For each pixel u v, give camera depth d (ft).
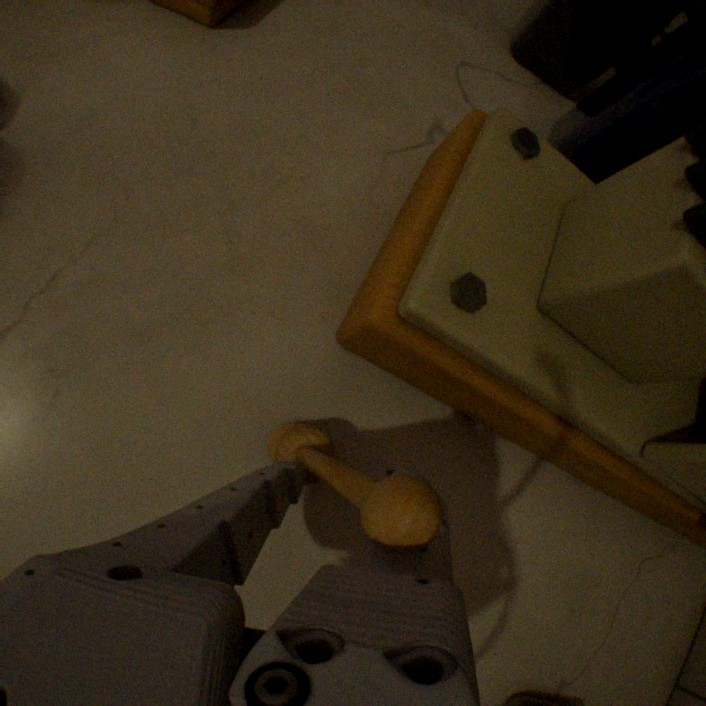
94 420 0.449
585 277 0.371
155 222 0.502
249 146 0.555
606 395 0.460
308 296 0.554
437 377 0.480
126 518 0.444
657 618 0.708
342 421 0.546
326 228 0.575
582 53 0.678
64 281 0.455
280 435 0.458
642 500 0.587
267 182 0.557
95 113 0.488
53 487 0.420
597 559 0.661
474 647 0.562
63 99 0.474
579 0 0.577
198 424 0.489
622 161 0.599
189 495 0.473
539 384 0.428
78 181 0.473
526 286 0.438
